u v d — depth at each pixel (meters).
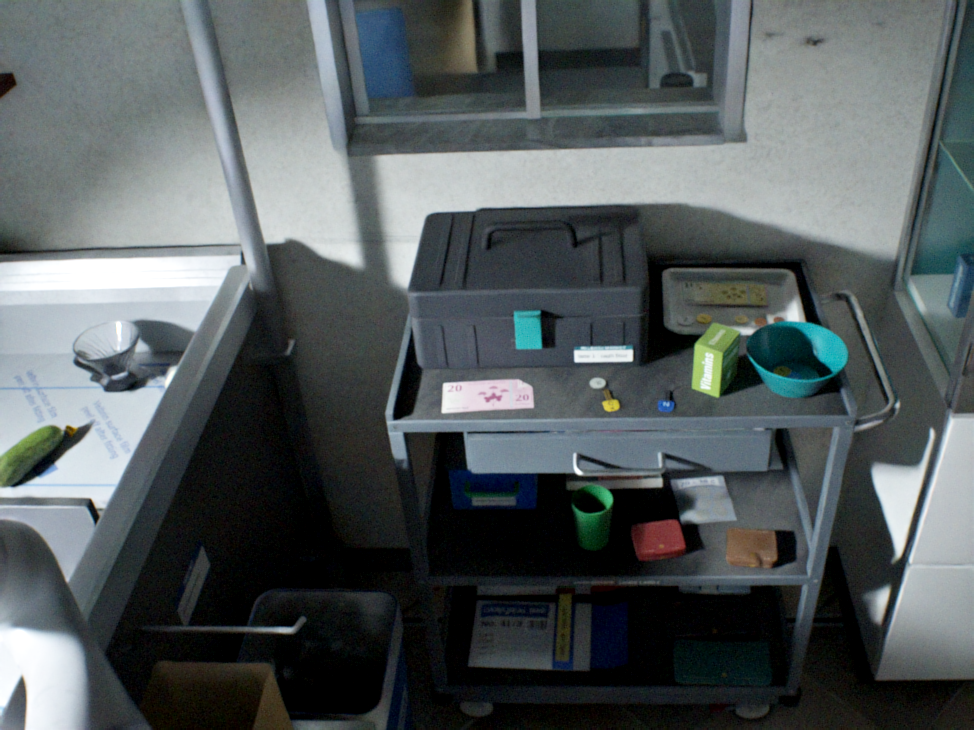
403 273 1.849
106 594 1.154
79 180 1.761
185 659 1.475
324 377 2.013
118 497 1.248
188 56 1.609
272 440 1.915
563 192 1.727
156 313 1.775
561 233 1.607
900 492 1.756
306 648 1.782
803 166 1.672
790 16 1.518
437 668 1.862
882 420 1.472
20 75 1.642
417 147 1.657
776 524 1.748
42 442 1.582
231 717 1.271
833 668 2.072
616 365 1.554
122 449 1.611
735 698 1.874
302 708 1.864
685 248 1.783
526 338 1.513
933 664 1.884
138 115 1.678
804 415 1.439
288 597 1.703
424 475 2.170
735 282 1.718
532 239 1.597
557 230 1.615
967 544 1.674
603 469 1.454
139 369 1.749
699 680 1.858
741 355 1.562
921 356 1.637
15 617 0.815
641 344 1.528
